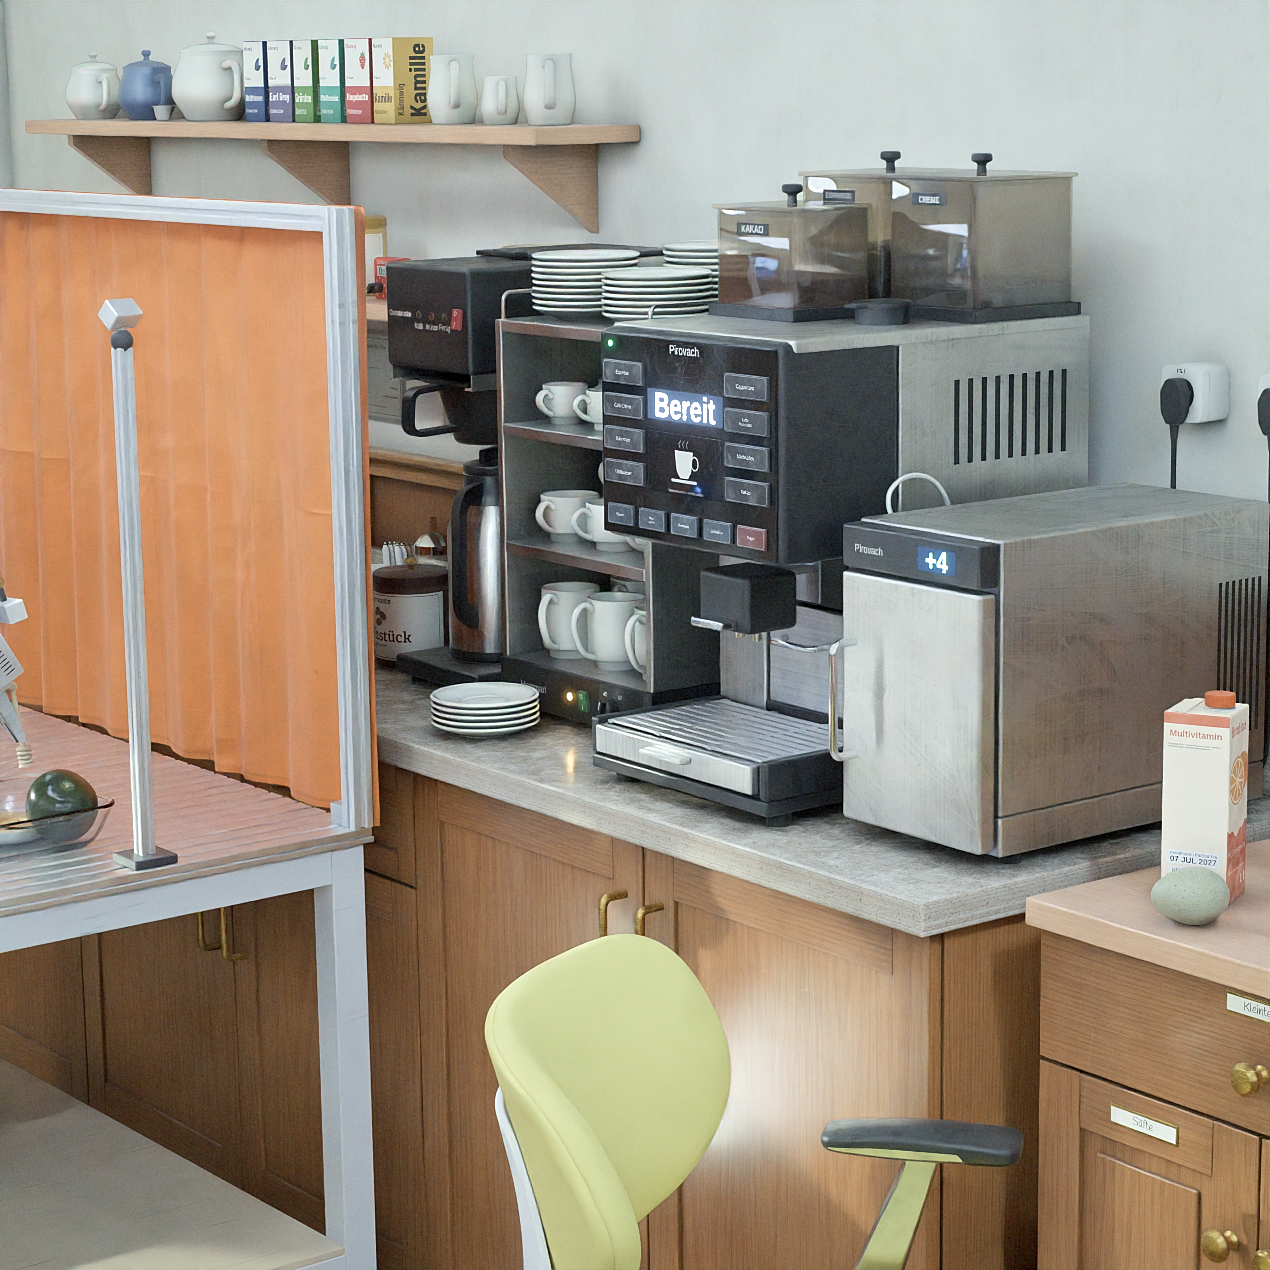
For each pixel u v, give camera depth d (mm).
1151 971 3063
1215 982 2994
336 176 5122
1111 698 3337
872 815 3382
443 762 3875
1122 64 3686
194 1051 4606
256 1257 3947
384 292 4836
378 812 3905
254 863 3798
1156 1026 3067
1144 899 3156
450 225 4911
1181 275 3652
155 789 4125
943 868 3288
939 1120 3062
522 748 3893
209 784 4148
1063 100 3774
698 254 3966
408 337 4196
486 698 3998
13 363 4585
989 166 3894
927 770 3298
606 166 4553
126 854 3738
